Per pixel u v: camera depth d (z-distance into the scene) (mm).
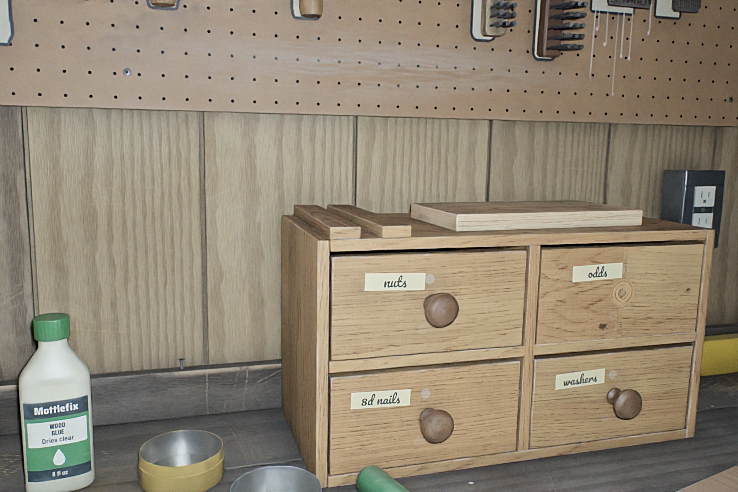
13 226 751
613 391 745
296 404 747
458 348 683
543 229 722
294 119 824
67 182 760
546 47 858
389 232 637
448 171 896
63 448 635
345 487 666
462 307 677
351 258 633
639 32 919
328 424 662
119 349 806
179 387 812
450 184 900
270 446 750
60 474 637
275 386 848
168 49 746
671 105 954
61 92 722
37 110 739
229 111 776
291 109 797
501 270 683
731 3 956
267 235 837
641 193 992
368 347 653
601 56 908
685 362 774
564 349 720
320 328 634
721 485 613
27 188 757
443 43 839
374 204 873
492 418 708
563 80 897
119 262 790
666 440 783
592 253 712
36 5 702
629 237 722
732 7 958
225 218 818
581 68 902
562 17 826
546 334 711
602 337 733
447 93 851
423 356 671
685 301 759
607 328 733
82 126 755
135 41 735
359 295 642
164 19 740
